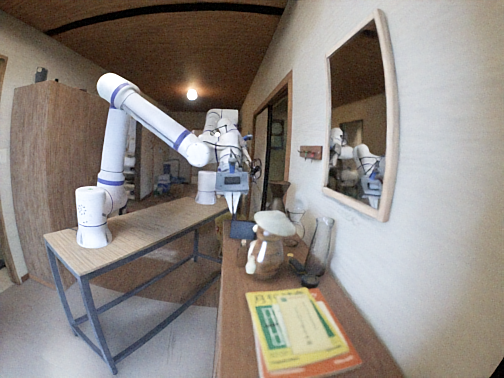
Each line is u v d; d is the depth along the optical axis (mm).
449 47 173
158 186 5825
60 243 878
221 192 897
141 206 4383
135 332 1181
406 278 281
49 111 1272
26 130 1281
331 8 624
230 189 886
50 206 1338
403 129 355
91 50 2064
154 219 1423
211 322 1382
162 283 1871
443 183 230
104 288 1632
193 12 1455
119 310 1387
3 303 949
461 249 158
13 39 1094
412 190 320
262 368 269
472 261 125
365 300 398
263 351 310
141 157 4691
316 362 260
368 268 429
